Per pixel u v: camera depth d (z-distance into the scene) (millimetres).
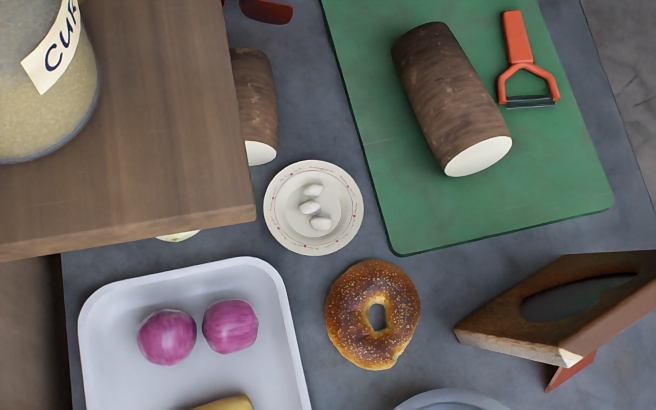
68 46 295
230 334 661
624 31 1879
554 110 804
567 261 720
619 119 819
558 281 692
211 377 696
